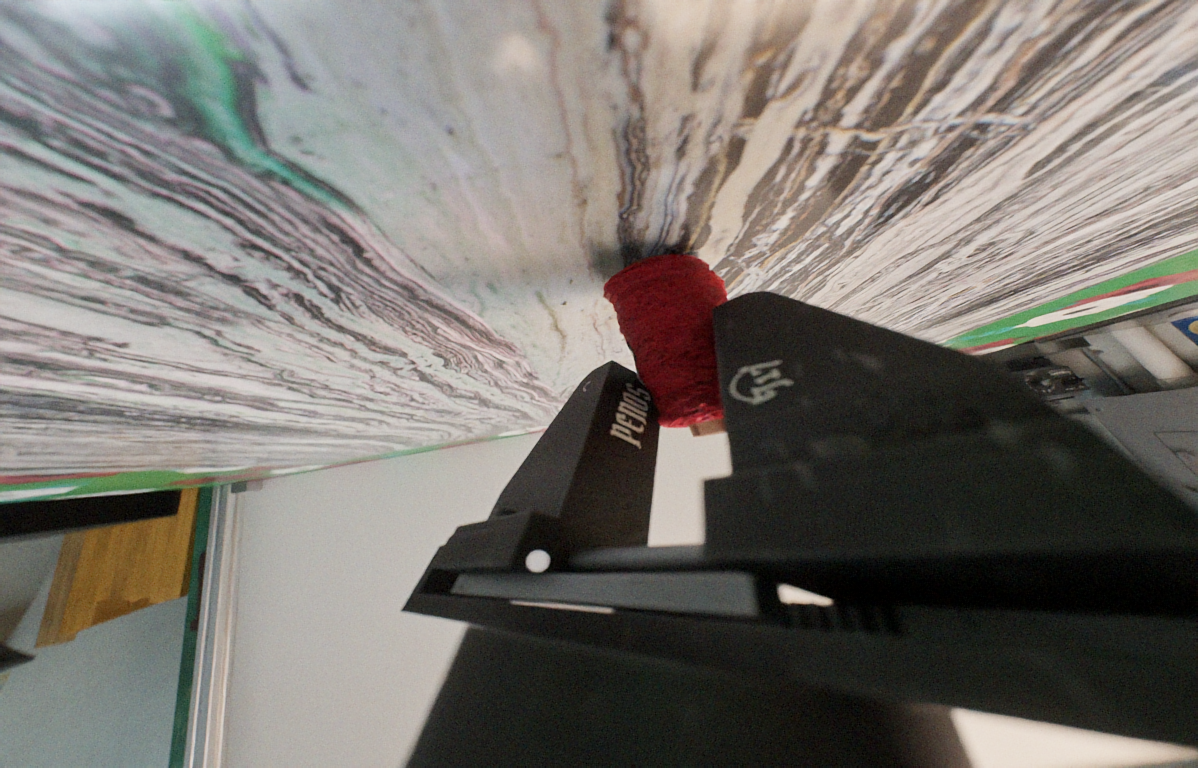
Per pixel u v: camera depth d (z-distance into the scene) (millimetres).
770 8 58
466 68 59
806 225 123
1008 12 65
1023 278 224
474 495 632
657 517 594
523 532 69
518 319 159
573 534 75
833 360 57
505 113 67
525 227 100
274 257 95
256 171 71
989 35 68
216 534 616
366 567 600
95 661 1035
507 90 63
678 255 117
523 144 74
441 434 476
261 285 106
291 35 51
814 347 62
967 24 65
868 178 104
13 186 66
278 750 513
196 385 172
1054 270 219
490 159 77
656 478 618
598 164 83
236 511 644
